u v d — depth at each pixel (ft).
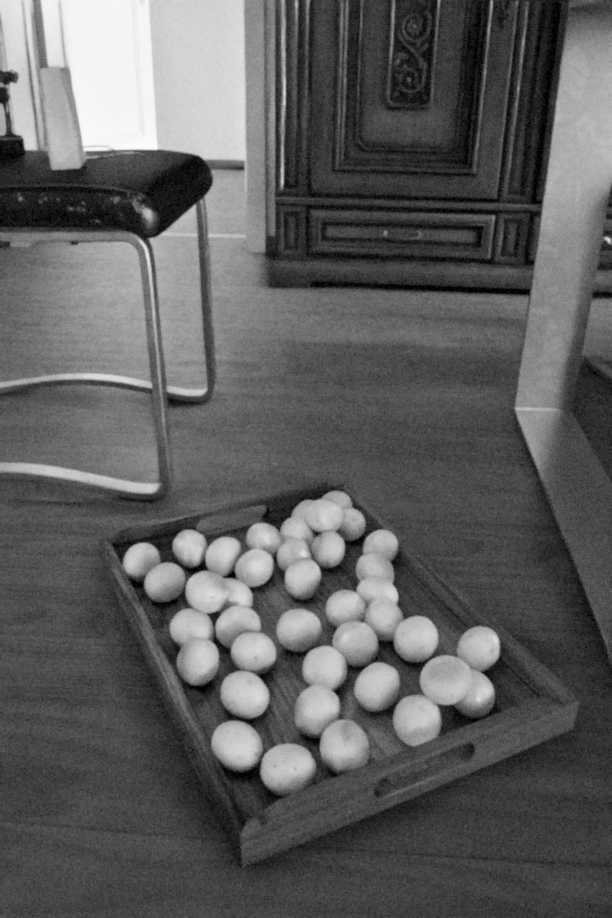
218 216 10.807
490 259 7.426
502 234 7.304
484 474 4.340
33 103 8.975
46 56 8.958
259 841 2.213
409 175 7.086
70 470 4.080
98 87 9.993
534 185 7.095
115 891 2.161
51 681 2.886
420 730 2.510
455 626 3.134
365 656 2.855
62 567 3.520
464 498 4.106
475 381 5.550
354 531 3.582
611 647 3.018
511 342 6.301
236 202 11.799
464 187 7.096
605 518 3.857
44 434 4.716
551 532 3.826
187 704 2.610
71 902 2.129
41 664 2.965
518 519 3.928
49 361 5.800
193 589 2.939
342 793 2.286
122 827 2.345
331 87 6.804
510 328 6.618
